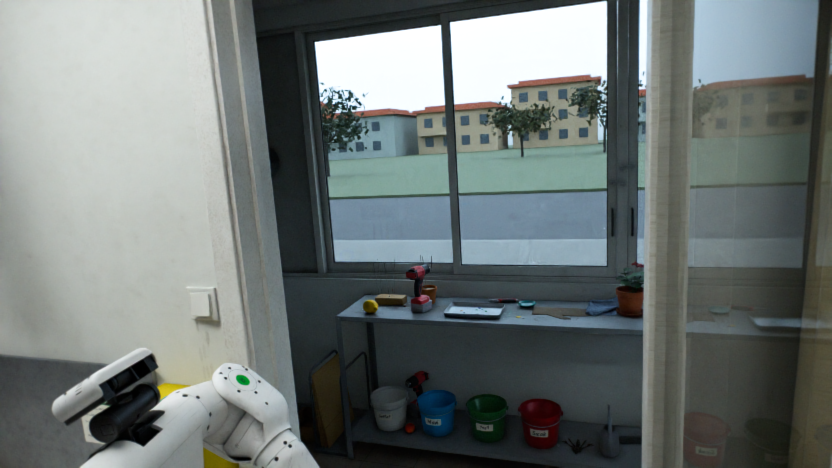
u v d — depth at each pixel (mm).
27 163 1394
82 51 1271
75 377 1467
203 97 1177
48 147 1361
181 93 1207
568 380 3066
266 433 1012
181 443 880
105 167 1316
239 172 1228
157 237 1307
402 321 2831
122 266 1359
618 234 2853
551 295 3004
